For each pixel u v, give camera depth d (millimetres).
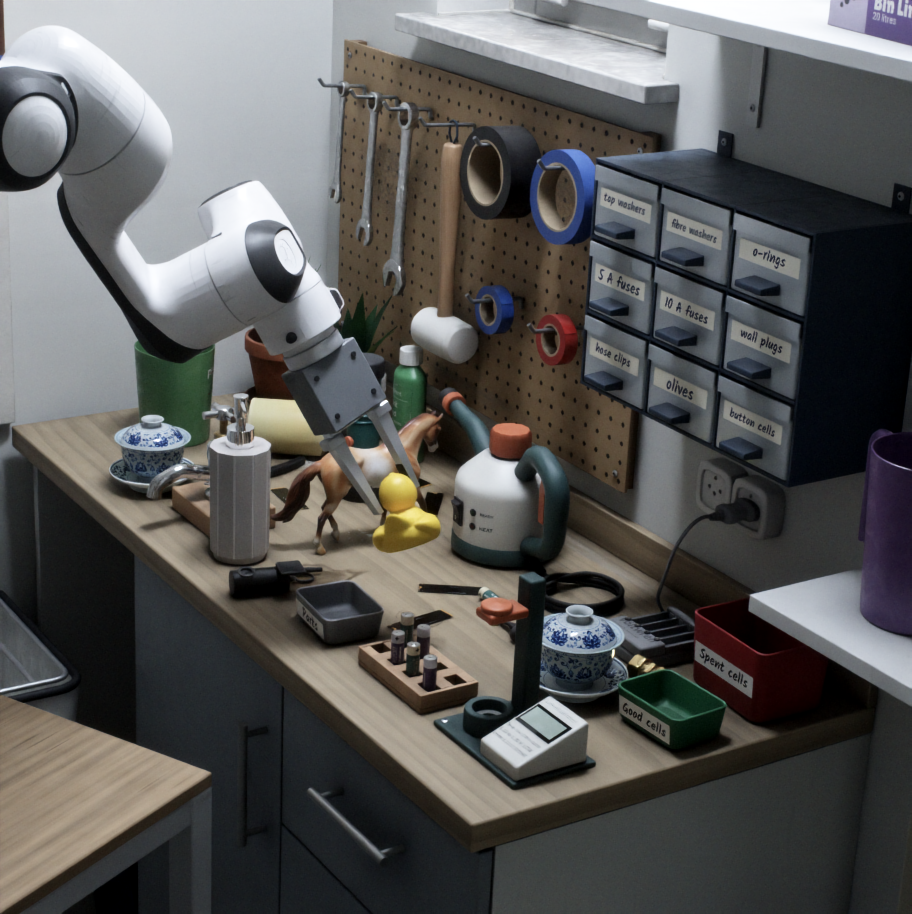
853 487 2114
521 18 2682
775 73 2122
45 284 2804
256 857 2334
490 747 1961
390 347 2871
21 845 1821
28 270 2783
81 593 2944
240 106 2881
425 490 2658
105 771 1954
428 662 2059
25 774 1941
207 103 2851
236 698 2315
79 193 1843
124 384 2922
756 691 2060
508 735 1968
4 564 2908
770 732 2062
